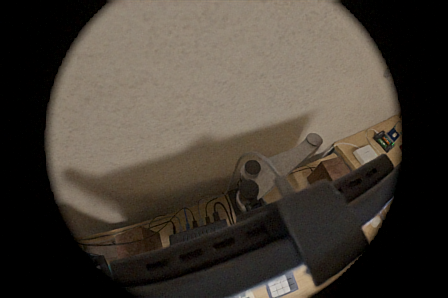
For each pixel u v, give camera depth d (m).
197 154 0.390
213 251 0.124
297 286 0.374
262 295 0.375
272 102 0.337
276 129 0.424
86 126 0.230
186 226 0.488
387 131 0.683
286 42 0.239
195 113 0.290
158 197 0.498
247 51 0.232
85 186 0.337
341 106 0.452
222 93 0.276
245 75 0.264
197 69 0.228
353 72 0.348
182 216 0.525
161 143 0.319
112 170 0.329
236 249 0.124
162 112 0.264
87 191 0.354
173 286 0.073
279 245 0.084
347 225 0.082
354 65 0.330
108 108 0.224
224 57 0.228
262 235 0.130
